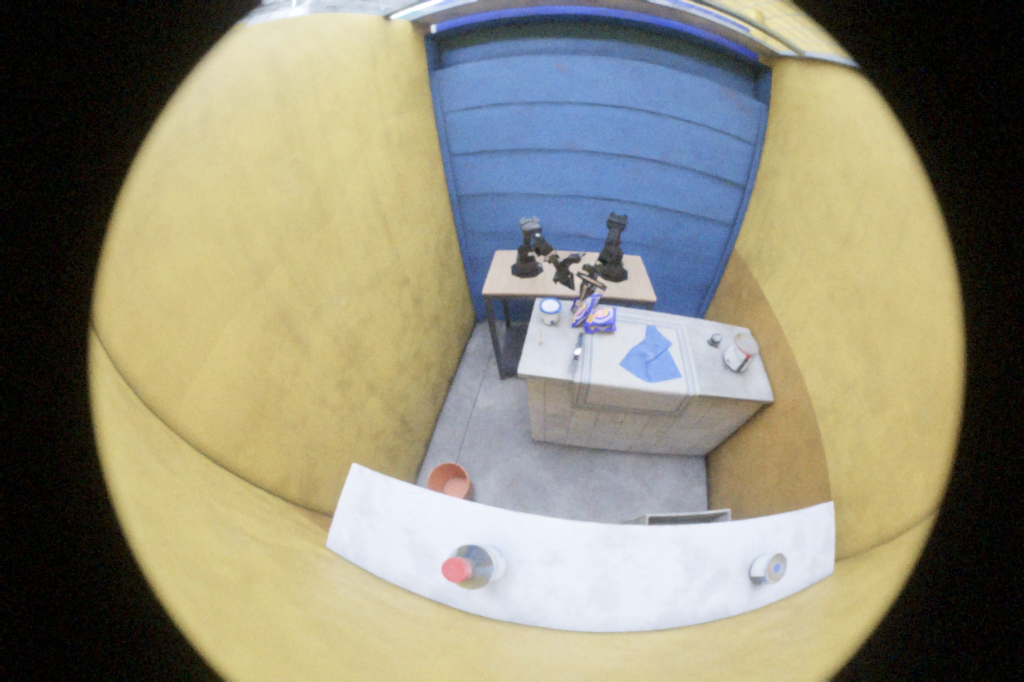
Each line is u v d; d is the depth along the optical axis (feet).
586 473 5.772
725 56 1.976
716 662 0.423
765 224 3.603
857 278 1.511
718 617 0.998
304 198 2.129
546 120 4.032
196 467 0.798
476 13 2.220
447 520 1.670
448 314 6.714
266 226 1.743
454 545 1.559
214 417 1.364
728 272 5.340
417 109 3.487
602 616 1.200
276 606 0.354
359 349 3.710
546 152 4.603
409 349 5.153
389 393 4.607
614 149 4.240
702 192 4.387
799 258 2.756
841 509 1.332
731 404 3.878
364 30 1.355
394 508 1.709
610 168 4.602
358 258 3.364
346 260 3.133
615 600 1.263
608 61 2.780
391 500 1.746
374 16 1.255
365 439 3.956
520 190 5.381
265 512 1.253
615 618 1.178
